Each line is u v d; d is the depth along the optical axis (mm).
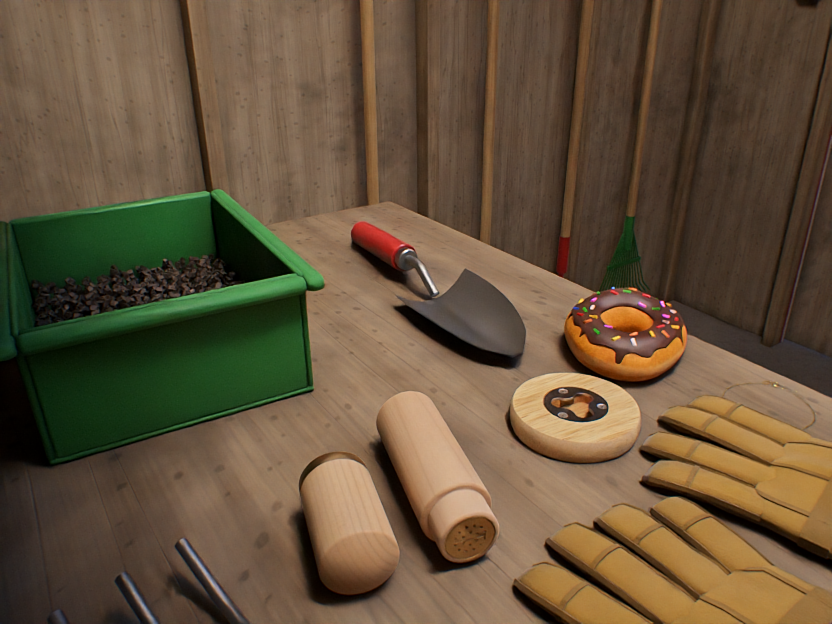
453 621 317
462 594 331
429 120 1747
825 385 2140
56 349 395
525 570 345
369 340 573
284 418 469
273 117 1566
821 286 2245
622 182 2351
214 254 665
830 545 338
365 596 330
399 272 709
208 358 447
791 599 304
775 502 366
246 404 476
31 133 1301
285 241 799
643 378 497
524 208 2128
